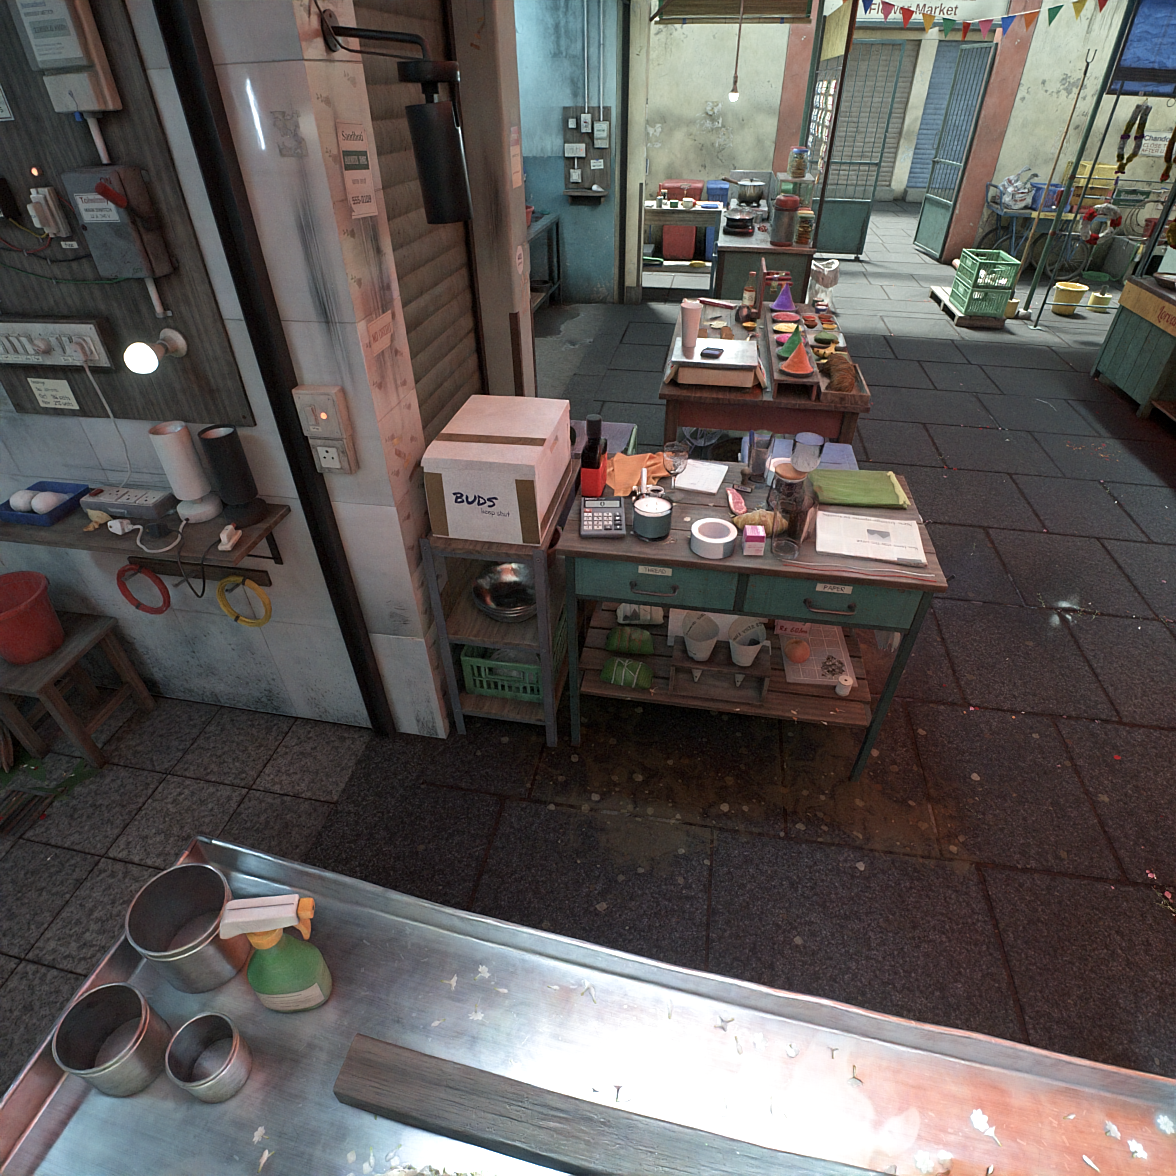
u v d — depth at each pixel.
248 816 1.977
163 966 0.728
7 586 1.948
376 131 1.665
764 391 2.671
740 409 2.691
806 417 2.662
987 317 5.787
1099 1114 0.751
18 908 1.741
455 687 2.086
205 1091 0.671
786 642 2.219
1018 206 6.954
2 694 1.983
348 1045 0.757
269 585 1.889
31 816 1.968
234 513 1.622
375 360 1.475
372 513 1.682
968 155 7.263
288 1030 0.763
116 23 1.098
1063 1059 0.746
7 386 1.623
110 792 2.042
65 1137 0.663
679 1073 0.762
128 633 2.177
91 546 1.573
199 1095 0.678
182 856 0.856
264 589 1.925
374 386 1.484
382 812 1.987
